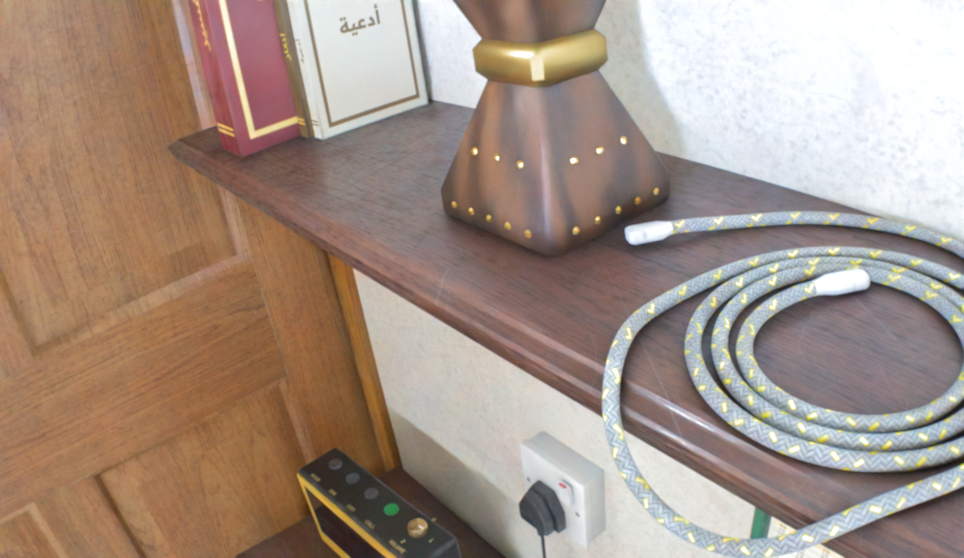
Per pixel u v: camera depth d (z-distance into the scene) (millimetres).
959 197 301
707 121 418
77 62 719
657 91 440
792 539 196
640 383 263
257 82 570
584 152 356
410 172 488
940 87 287
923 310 269
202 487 996
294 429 1073
